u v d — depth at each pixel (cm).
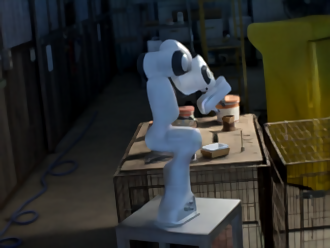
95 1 1045.2
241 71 1161.4
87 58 992.8
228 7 1272.7
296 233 416.9
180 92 302.9
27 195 557.3
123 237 275.5
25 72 635.1
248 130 377.9
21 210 518.6
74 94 872.8
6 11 581.2
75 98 877.6
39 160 661.0
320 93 476.9
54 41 746.7
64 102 778.9
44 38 695.5
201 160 325.2
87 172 613.1
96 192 550.1
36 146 656.2
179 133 271.7
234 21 787.7
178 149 272.0
